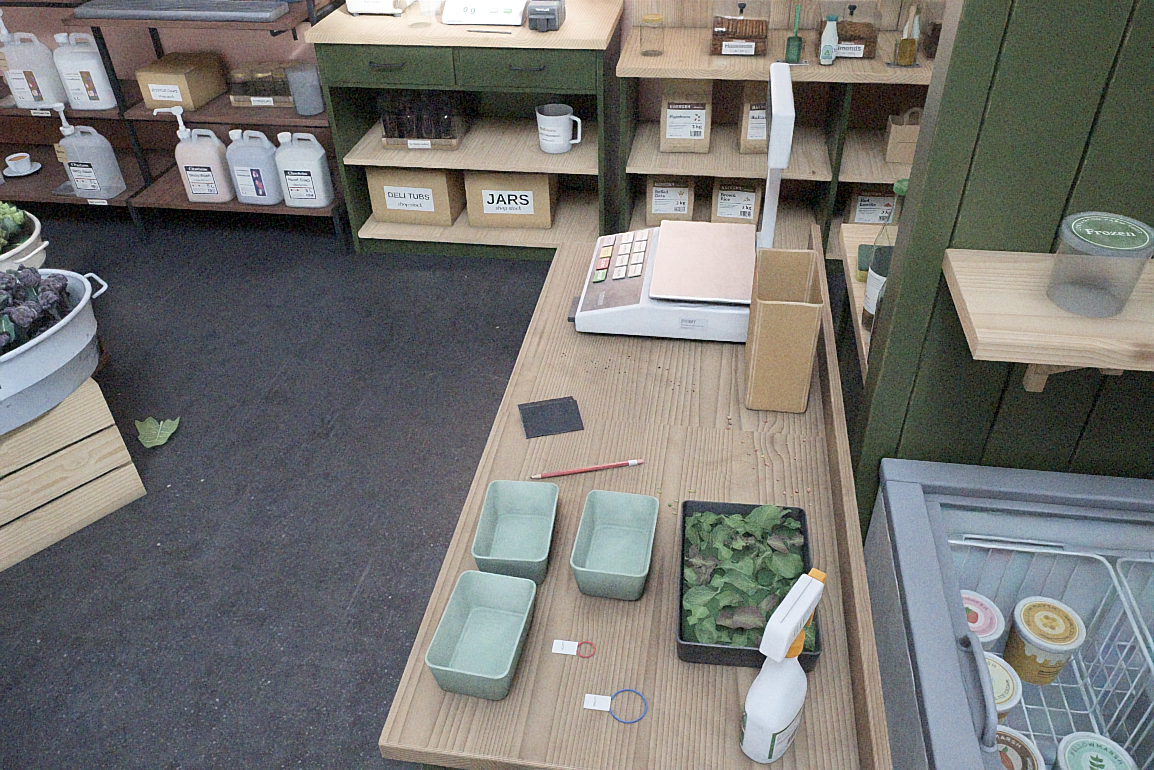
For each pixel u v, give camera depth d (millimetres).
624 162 3282
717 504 1217
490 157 3395
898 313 1181
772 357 1380
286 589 2254
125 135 4092
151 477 2604
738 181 3456
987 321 977
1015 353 952
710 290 1565
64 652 2116
